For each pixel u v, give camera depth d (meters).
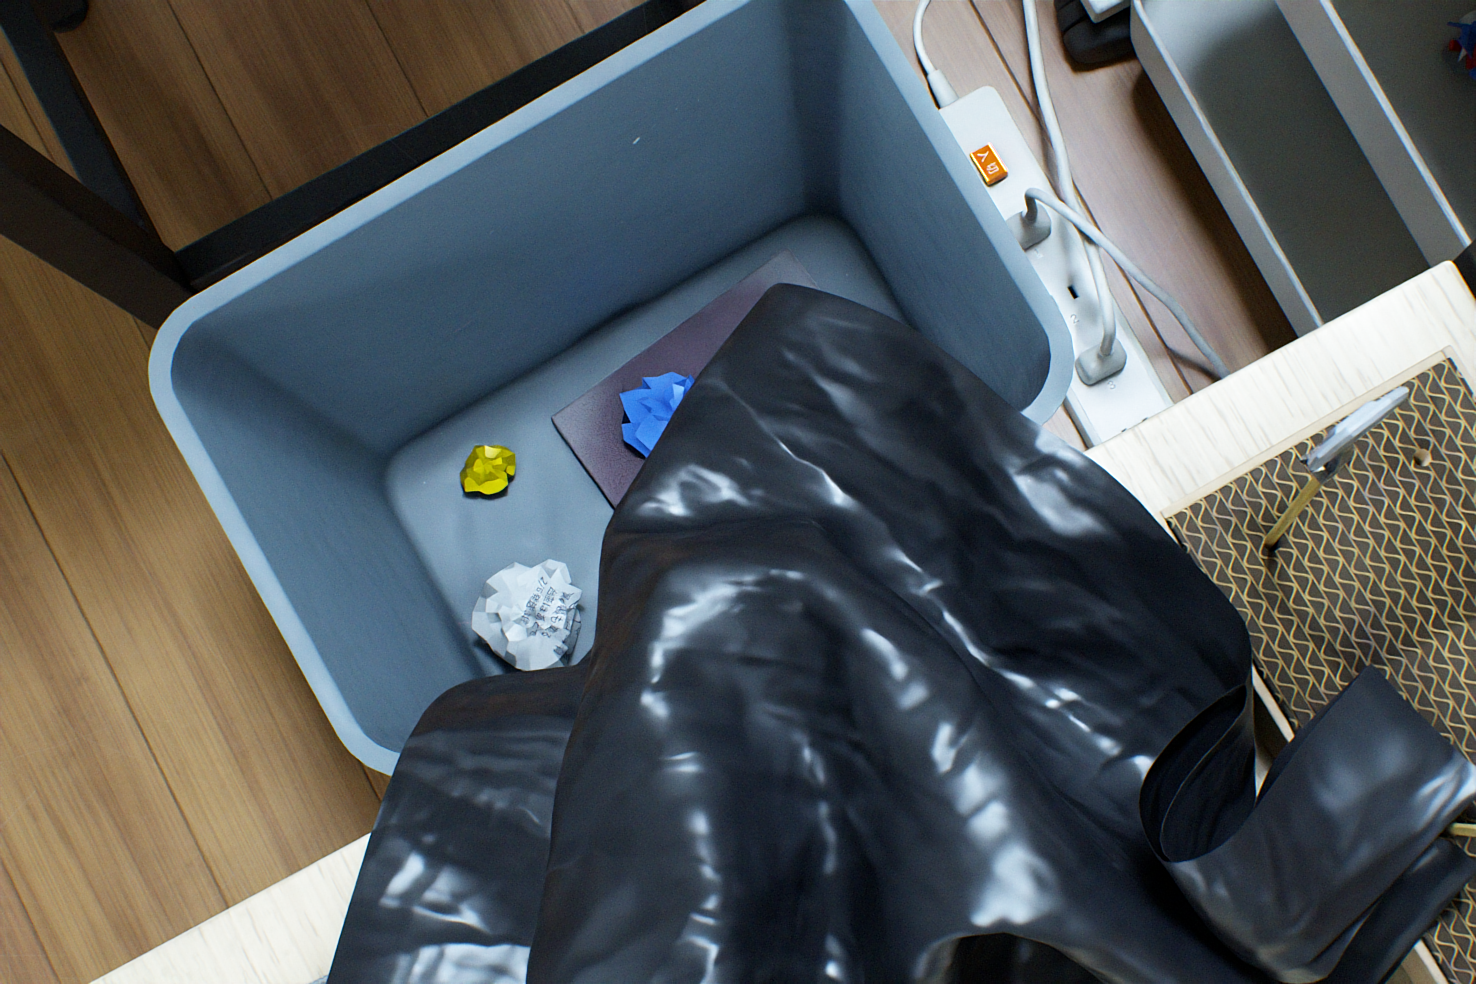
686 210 1.346
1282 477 0.676
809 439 0.742
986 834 0.641
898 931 0.650
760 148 1.316
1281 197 1.352
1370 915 0.667
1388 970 0.675
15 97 1.511
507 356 1.417
